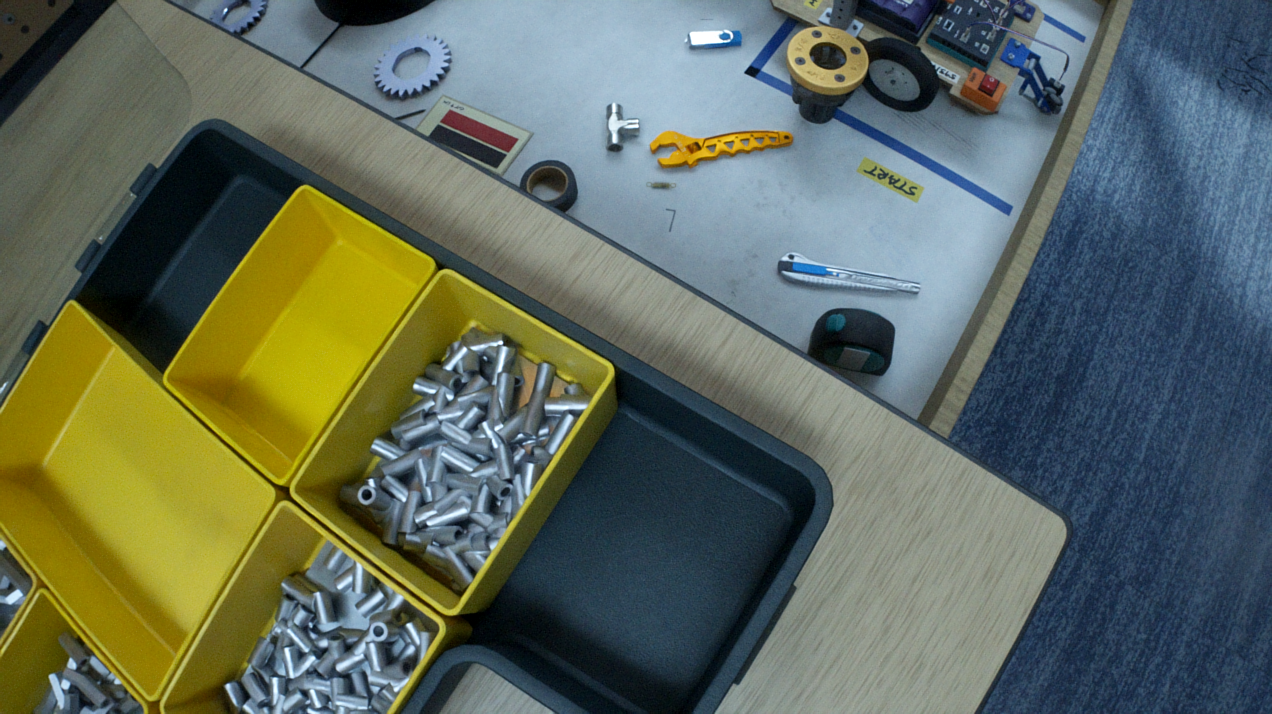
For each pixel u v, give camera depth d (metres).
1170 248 1.287
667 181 0.784
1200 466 1.145
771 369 0.315
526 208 0.346
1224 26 1.478
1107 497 1.144
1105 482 1.153
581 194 0.784
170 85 0.394
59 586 0.249
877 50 0.736
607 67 0.839
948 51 0.753
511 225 0.344
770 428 0.307
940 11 0.761
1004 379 1.224
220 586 0.243
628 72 0.835
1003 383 1.222
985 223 0.750
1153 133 1.376
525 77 0.841
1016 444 1.187
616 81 0.831
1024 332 1.250
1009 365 1.232
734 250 0.754
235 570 0.248
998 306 0.619
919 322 0.718
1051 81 0.769
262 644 0.264
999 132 0.787
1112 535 1.122
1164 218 1.309
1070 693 1.043
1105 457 1.167
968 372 0.602
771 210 0.766
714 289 0.741
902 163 0.778
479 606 0.261
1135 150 1.363
